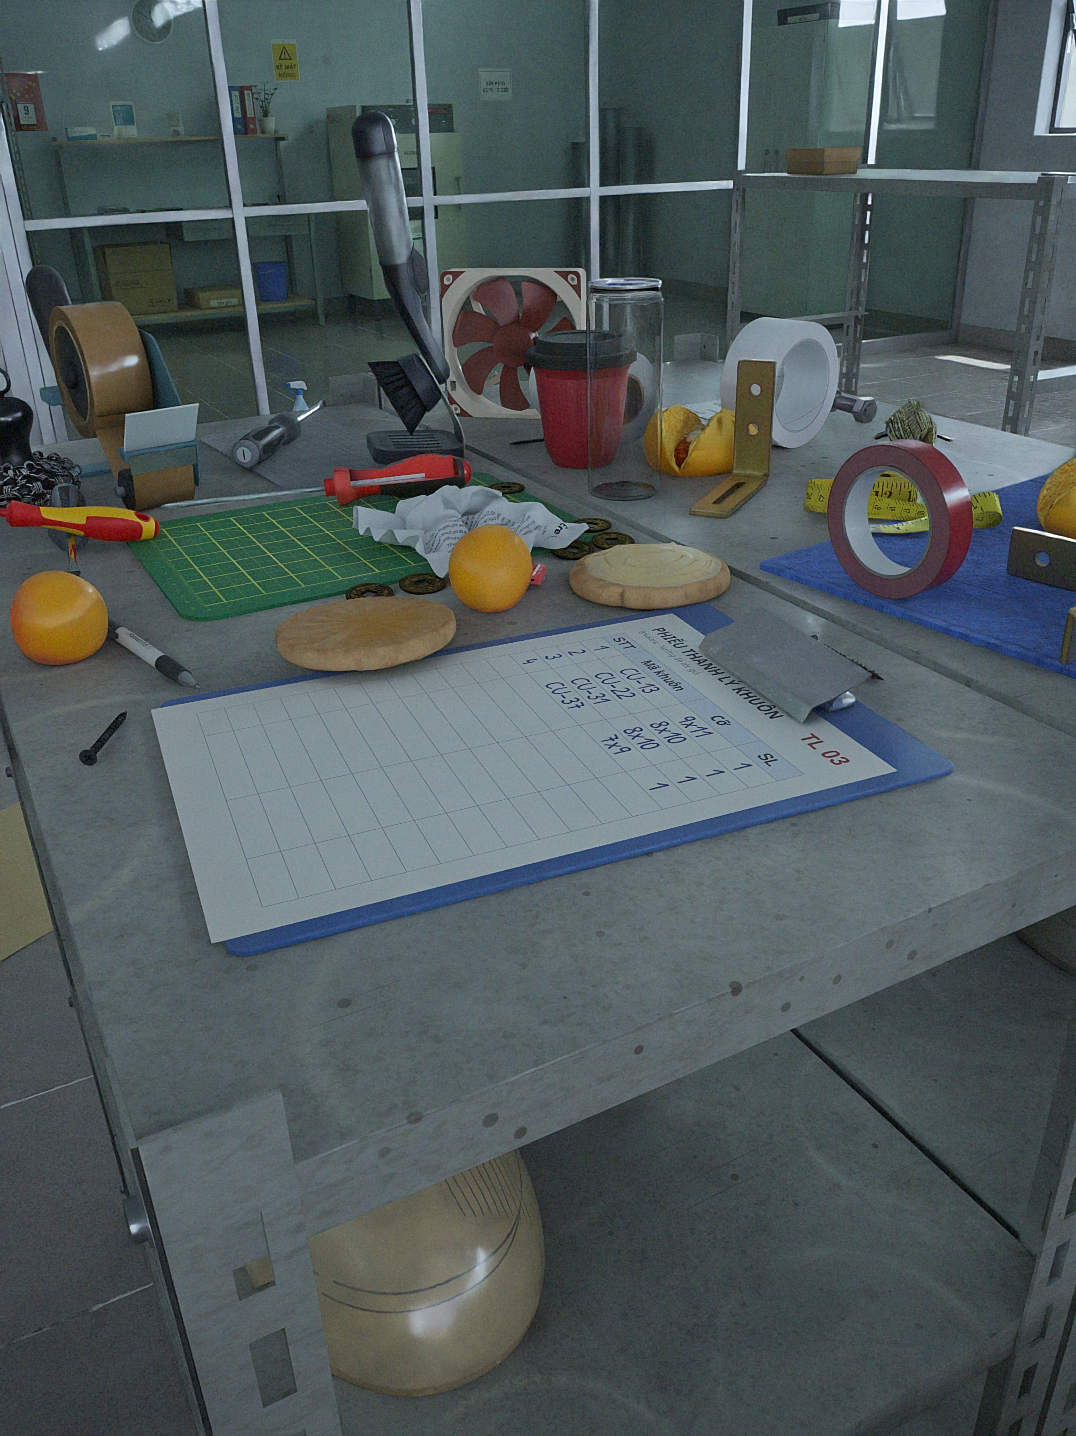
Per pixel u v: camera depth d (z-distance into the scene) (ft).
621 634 2.174
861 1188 2.293
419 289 3.190
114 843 1.593
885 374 21.718
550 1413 1.906
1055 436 17.177
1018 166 22.364
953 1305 2.059
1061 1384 2.232
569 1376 1.962
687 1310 2.067
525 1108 1.205
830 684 1.857
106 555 2.712
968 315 24.260
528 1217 2.081
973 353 23.442
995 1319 2.032
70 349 3.069
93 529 2.676
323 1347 1.188
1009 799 1.630
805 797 1.631
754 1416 1.891
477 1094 1.163
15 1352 4.559
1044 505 2.624
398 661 2.015
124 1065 1.208
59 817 1.659
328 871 1.500
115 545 2.778
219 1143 1.021
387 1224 1.934
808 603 2.322
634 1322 2.049
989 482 3.049
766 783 1.668
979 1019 2.714
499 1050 1.213
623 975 1.315
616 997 1.282
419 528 2.700
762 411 3.019
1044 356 22.875
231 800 1.668
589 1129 2.450
